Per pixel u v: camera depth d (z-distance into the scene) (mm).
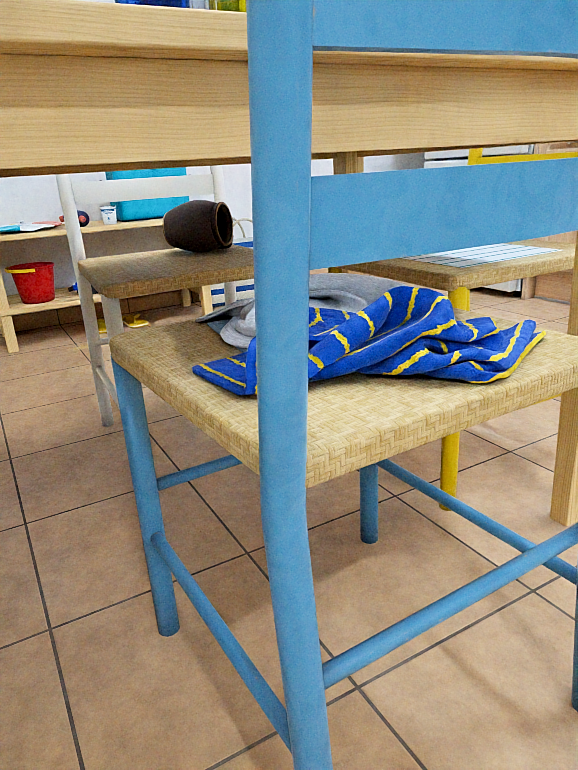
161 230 2813
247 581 944
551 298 2580
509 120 689
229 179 2906
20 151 453
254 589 925
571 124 742
